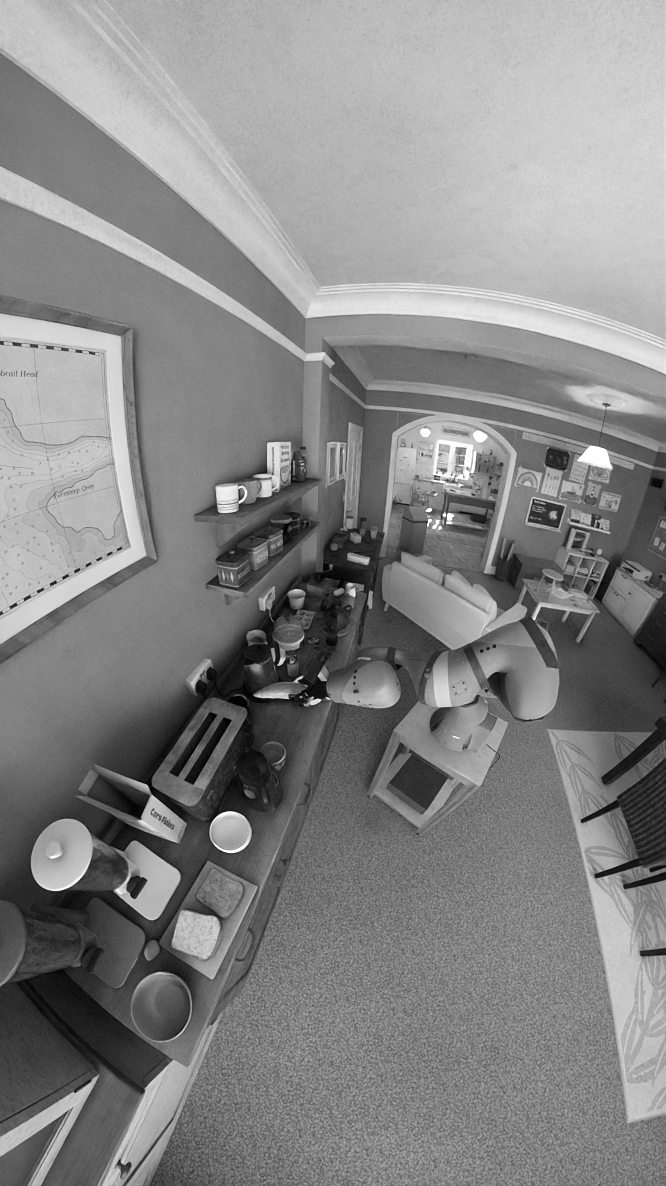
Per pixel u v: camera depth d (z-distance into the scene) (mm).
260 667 1064
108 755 597
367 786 1519
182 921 368
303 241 733
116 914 346
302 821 1111
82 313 321
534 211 378
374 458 4159
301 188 450
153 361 560
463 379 2752
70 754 476
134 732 707
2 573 331
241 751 828
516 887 836
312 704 1088
